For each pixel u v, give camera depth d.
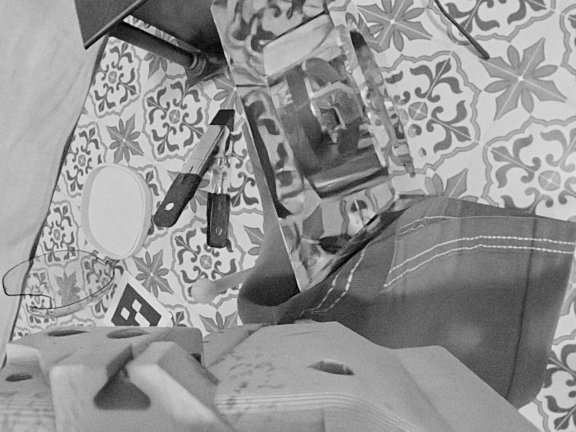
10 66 0.296
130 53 0.342
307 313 0.128
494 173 0.226
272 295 0.184
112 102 0.354
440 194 0.240
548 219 0.213
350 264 0.127
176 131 0.323
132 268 0.351
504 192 0.224
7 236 0.381
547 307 0.199
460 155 0.234
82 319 0.386
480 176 0.229
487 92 0.225
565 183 0.210
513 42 0.217
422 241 0.172
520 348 0.202
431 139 0.240
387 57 0.249
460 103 0.232
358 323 0.144
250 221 0.297
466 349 0.208
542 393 0.218
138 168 0.343
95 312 0.376
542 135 0.214
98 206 0.364
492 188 0.227
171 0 0.224
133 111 0.343
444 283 0.193
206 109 0.309
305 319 0.123
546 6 0.209
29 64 0.309
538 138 0.215
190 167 0.268
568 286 0.211
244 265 0.301
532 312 0.200
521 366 0.201
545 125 0.213
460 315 0.205
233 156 0.301
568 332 0.212
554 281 0.198
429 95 0.239
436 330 0.198
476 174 0.230
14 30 0.288
